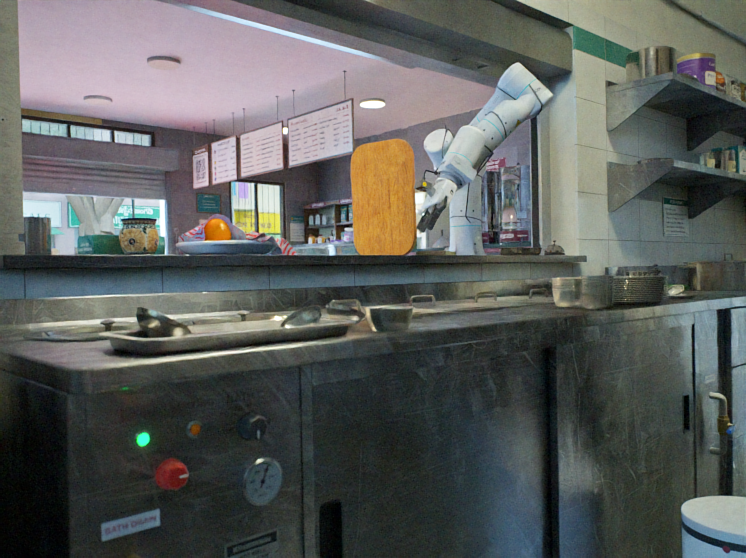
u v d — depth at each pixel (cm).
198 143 939.4
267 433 92.2
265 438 92.0
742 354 205.0
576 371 145.9
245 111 826.4
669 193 340.5
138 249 163.9
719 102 317.1
